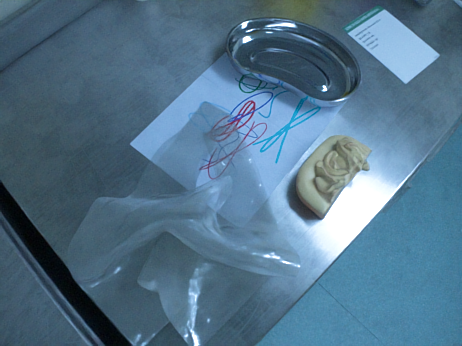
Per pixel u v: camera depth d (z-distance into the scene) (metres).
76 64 0.687
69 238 0.566
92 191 0.595
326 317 1.390
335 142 0.601
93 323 0.565
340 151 0.581
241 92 0.669
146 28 0.721
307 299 1.414
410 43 0.724
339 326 1.378
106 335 0.578
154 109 0.653
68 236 0.567
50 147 0.622
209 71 0.684
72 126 0.638
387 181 0.612
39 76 0.676
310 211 0.591
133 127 0.639
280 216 0.587
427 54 0.715
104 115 0.647
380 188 0.607
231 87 0.672
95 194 0.593
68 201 0.588
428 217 1.544
